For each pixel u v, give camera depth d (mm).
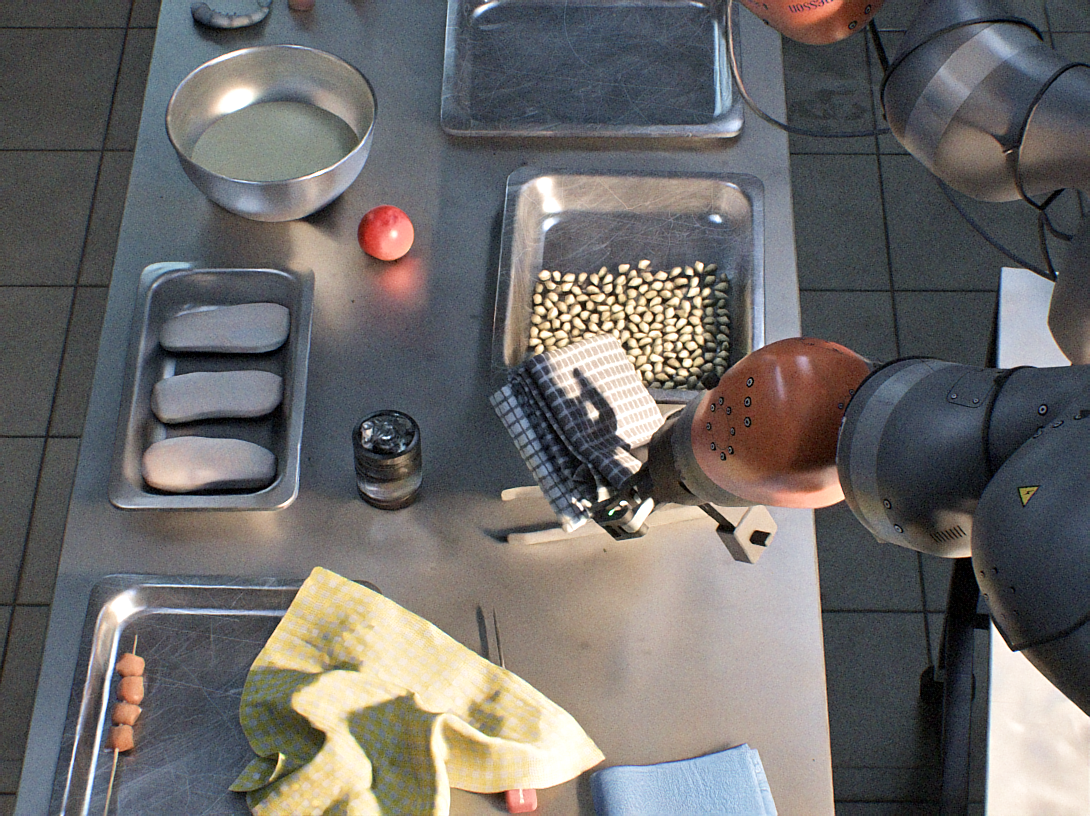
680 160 2806
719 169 2796
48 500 3611
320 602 2378
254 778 2258
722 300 2646
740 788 2240
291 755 2279
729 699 2322
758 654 2355
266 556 2437
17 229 3982
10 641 3445
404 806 2238
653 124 2816
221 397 2549
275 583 2390
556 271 2670
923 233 3961
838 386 1976
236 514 2472
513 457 2519
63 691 2332
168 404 2544
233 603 2391
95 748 2288
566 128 2813
